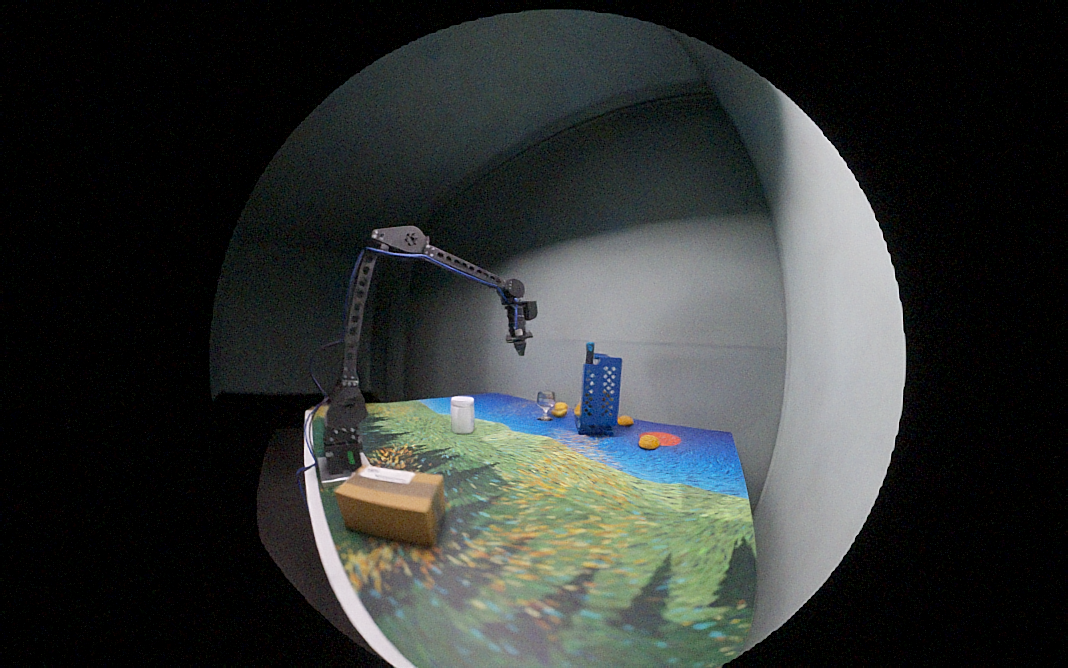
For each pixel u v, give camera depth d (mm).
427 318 2691
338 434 351
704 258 983
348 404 382
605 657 105
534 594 204
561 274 1494
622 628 146
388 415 843
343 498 228
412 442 632
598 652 114
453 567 228
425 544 256
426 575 200
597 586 219
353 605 94
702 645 85
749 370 866
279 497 699
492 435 796
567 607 185
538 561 266
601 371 825
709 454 650
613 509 406
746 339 876
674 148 1005
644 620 153
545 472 559
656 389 1133
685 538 297
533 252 1647
